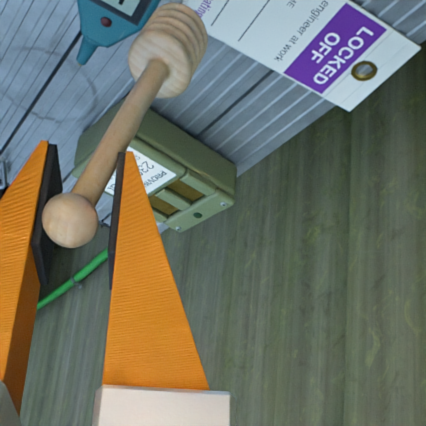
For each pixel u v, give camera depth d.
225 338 0.786
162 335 0.132
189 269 0.911
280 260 0.732
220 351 0.786
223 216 0.863
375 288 0.587
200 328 0.831
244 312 0.754
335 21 0.401
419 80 0.618
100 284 1.183
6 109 0.506
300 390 0.640
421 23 0.402
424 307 0.541
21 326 0.134
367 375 0.566
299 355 0.654
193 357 0.130
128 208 0.146
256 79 0.457
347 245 0.646
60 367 1.236
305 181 0.723
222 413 0.122
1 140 0.544
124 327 0.131
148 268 0.139
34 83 0.476
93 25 0.385
